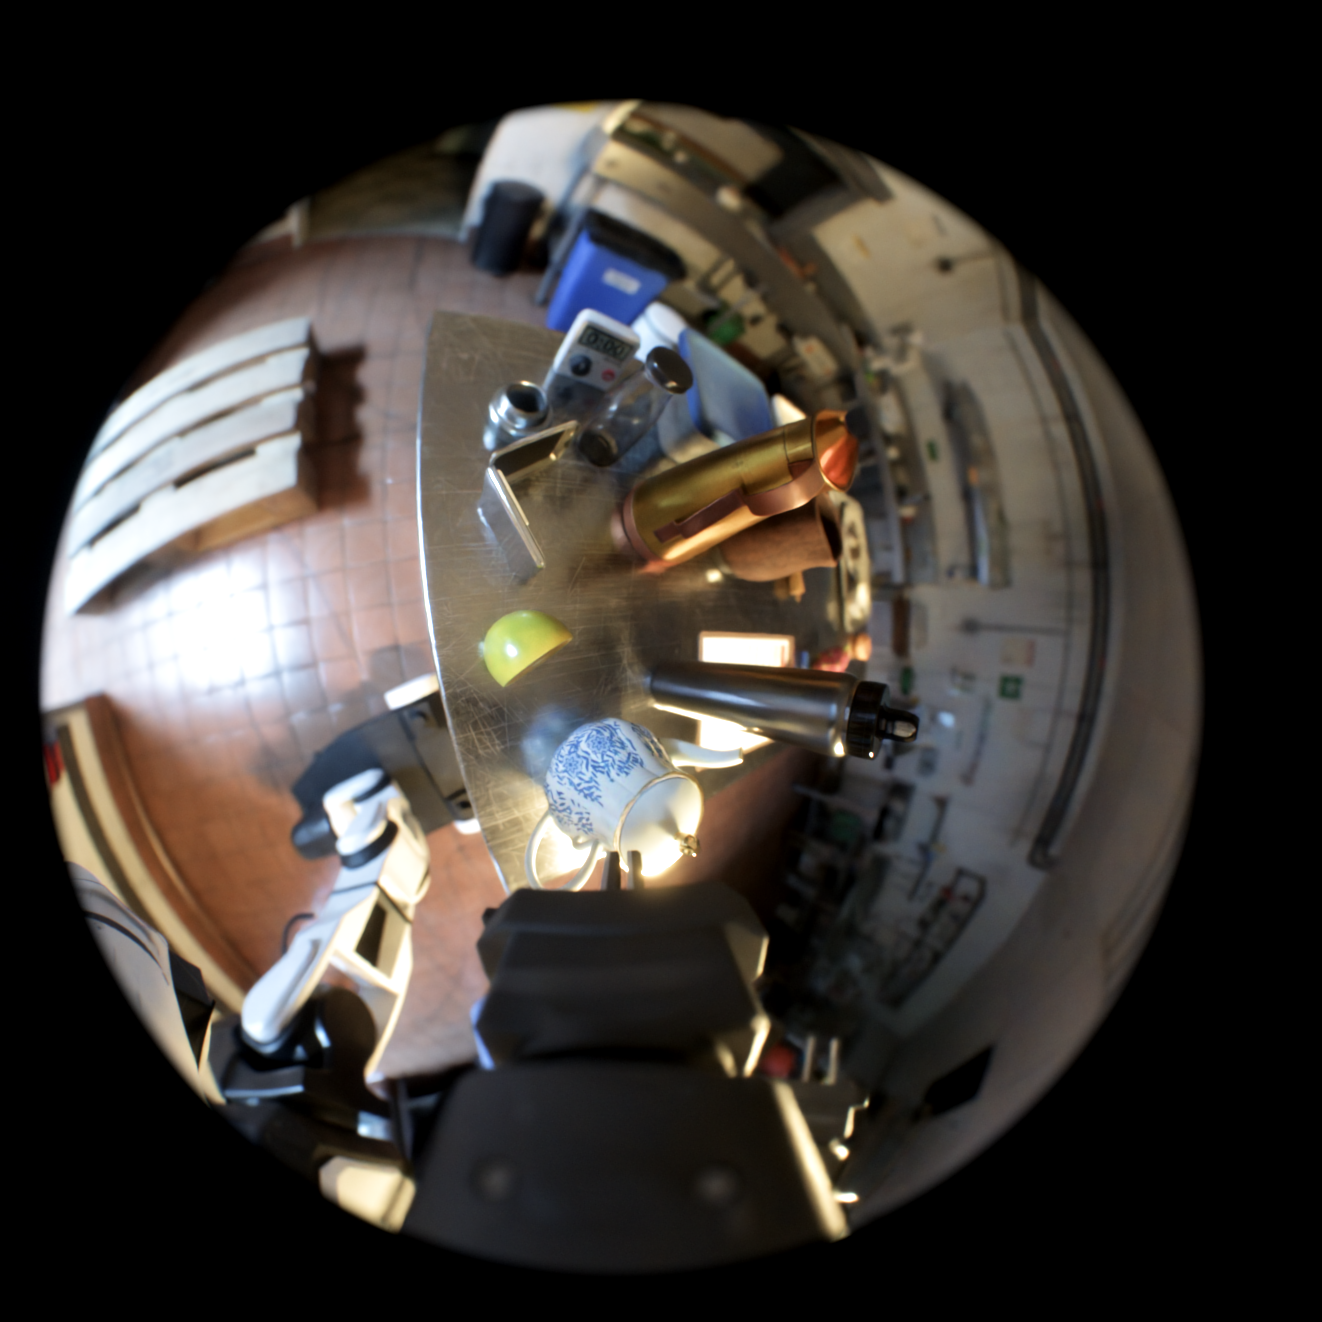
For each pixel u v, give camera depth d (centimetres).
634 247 46.0
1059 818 81.6
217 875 47.2
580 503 30.1
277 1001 10.2
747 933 8.5
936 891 179.4
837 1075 13.5
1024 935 76.8
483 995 118.6
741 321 112.3
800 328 92.4
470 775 27.9
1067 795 78.1
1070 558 65.1
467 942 112.8
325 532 68.2
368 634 83.2
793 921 321.8
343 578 75.2
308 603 69.5
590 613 32.8
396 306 51.6
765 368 172.7
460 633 25.8
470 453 22.9
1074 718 78.5
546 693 31.3
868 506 198.2
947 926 161.1
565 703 32.7
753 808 231.1
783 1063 89.6
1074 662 76.5
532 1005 5.5
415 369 68.2
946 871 173.2
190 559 37.5
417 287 51.7
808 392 164.6
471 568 25.4
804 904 336.1
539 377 24.4
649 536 31.2
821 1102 11.2
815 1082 13.6
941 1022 114.9
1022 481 79.5
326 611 73.6
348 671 80.7
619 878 14.4
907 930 201.2
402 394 69.3
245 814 58.5
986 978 94.1
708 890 10.3
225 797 53.5
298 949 17.0
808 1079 14.6
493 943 8.6
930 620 178.9
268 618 61.5
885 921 227.4
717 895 9.9
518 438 23.7
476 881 114.0
